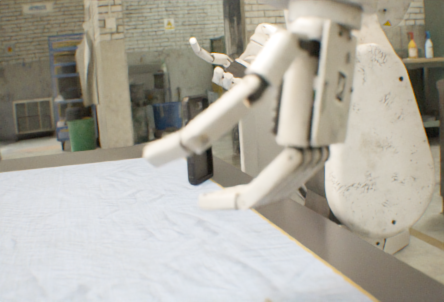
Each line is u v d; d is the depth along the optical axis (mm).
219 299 494
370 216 766
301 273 539
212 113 343
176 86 9531
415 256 2529
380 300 461
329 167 767
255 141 2625
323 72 364
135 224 760
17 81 8923
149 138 7655
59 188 1039
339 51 390
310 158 395
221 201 403
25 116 8716
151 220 775
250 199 392
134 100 7276
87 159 1376
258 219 741
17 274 585
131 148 1512
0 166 1367
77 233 733
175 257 615
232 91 345
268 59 341
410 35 5627
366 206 763
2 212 875
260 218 745
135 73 9309
